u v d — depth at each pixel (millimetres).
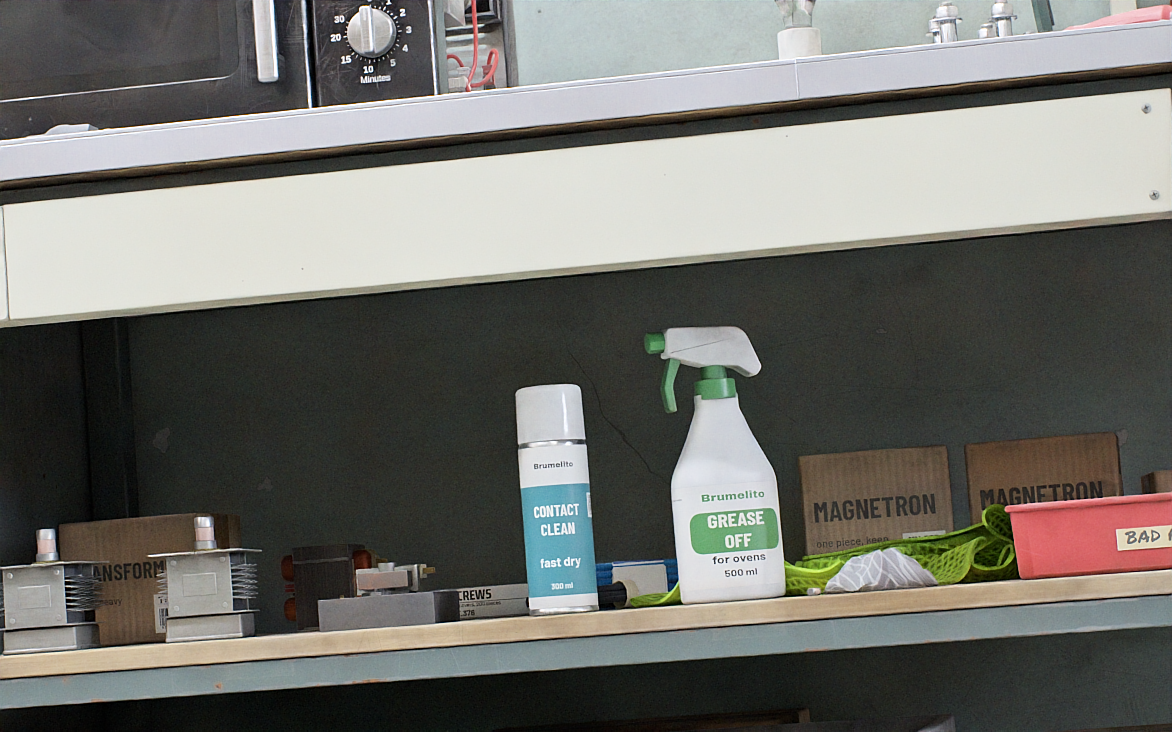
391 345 3060
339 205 2316
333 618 2414
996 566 2526
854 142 2252
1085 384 2939
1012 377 2952
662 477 3003
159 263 2337
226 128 2321
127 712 3012
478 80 3065
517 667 2288
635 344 3018
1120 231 2944
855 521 2687
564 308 3033
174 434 3092
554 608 2356
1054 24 2857
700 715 2892
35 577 2462
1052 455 2682
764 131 2264
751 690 2973
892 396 2970
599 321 3026
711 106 2257
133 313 2378
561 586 2356
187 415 3091
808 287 2992
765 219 2259
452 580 3032
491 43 2868
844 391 2979
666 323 3014
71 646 2457
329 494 3060
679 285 3015
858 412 2975
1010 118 2234
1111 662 2915
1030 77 2222
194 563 2450
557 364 3030
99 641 2516
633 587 2521
